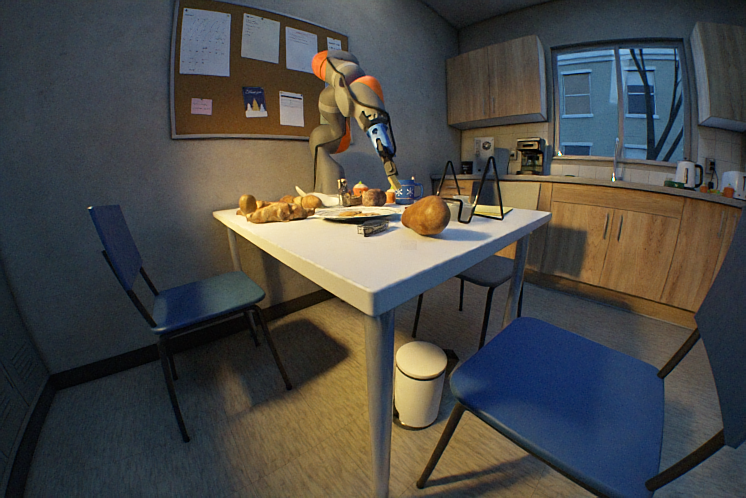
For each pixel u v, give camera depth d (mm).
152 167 872
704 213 739
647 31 858
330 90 1010
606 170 1513
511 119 1885
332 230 418
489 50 1710
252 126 1128
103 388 752
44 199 561
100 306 802
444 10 1786
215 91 958
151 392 807
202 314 663
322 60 832
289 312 1531
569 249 1486
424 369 674
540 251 1659
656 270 1035
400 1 1531
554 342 483
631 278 1173
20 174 455
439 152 2270
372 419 334
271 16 997
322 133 1200
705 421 377
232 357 1100
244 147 1139
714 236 704
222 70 944
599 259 1331
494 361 453
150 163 862
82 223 704
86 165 668
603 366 378
